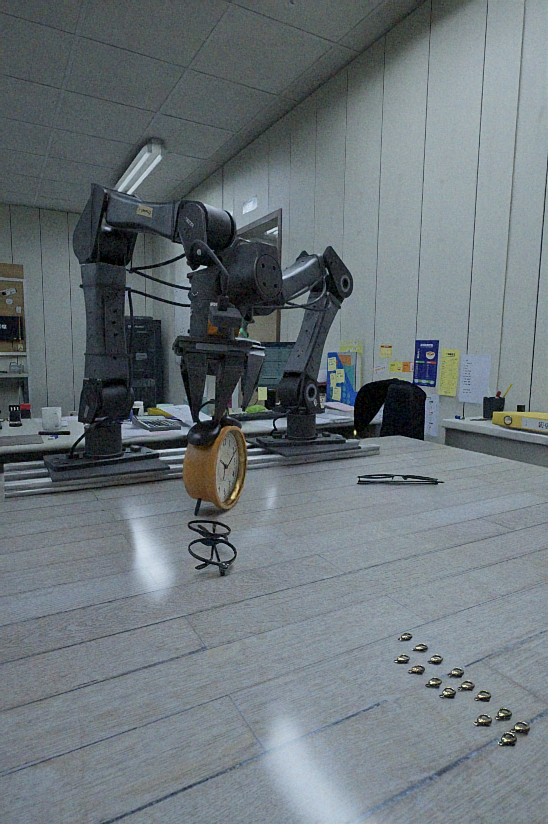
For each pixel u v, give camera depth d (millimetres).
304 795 251
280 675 344
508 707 315
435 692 329
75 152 3991
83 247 803
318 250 3063
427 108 2256
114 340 832
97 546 566
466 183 2091
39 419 2476
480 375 2075
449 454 1101
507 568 519
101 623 407
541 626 409
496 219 1975
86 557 536
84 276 818
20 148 3923
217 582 481
